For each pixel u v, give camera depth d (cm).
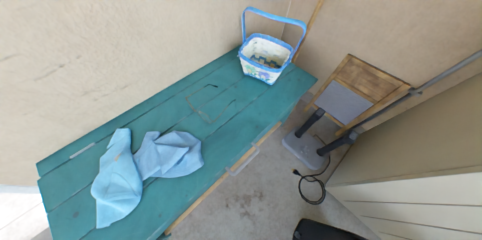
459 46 48.4
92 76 38.8
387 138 64.3
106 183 37.7
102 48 36.5
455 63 51.1
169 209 37.5
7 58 27.8
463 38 47.0
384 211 55.1
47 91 34.6
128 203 36.9
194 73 61.5
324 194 81.9
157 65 49.3
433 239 46.3
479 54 45.5
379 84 69.2
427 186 37.4
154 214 37.0
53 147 43.3
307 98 110.2
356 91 77.4
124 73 43.8
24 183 44.2
